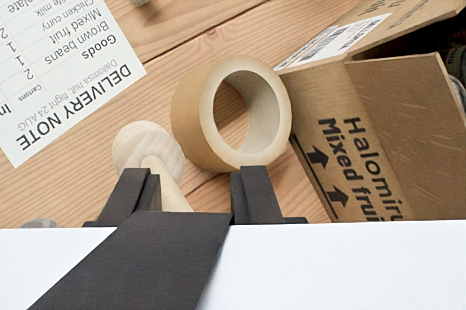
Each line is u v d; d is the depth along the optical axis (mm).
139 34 562
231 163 553
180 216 57
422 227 55
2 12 487
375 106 536
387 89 507
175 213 58
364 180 609
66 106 517
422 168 529
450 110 454
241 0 632
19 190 490
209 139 541
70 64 521
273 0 658
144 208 106
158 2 575
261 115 612
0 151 482
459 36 732
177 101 567
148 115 563
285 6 667
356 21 645
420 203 563
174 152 186
